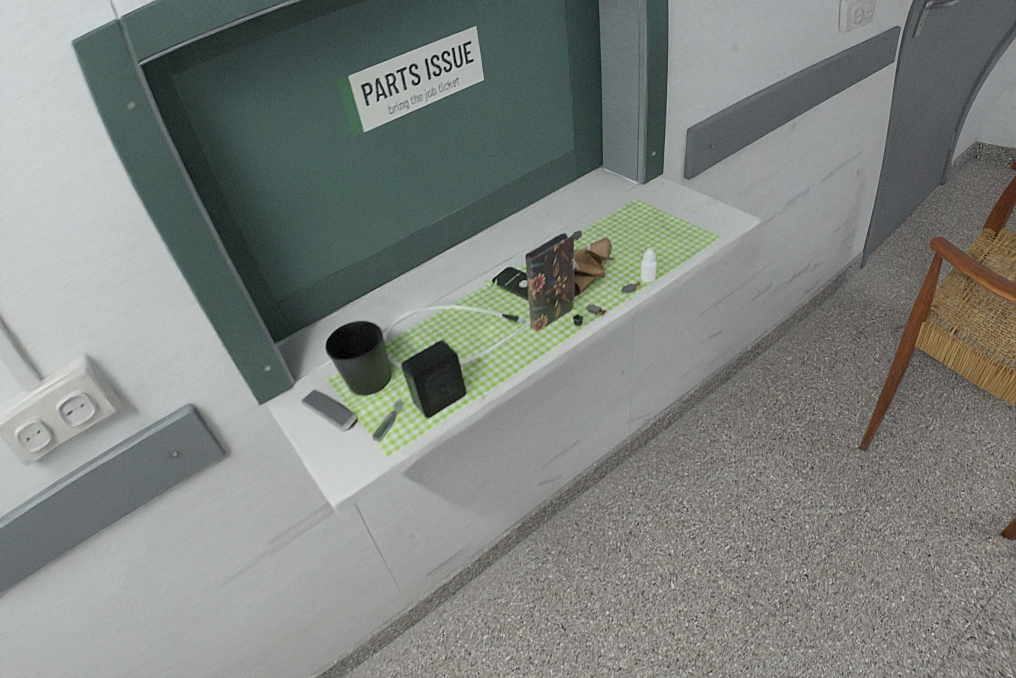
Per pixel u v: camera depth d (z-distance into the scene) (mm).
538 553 1721
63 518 849
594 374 1557
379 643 1570
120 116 655
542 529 1771
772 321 2066
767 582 1553
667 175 1320
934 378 1901
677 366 1810
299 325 1088
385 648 1595
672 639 1496
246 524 1106
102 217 713
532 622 1586
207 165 862
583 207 1242
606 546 1705
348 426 905
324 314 1108
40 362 746
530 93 1135
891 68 1754
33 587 885
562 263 936
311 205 991
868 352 2039
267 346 925
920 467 1684
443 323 1050
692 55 1177
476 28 1003
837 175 1832
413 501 1371
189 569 1077
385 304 1114
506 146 1165
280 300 1044
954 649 1311
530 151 1206
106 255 738
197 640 1182
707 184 1427
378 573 1432
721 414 1962
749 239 1681
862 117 1764
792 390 1983
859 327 2127
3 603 863
